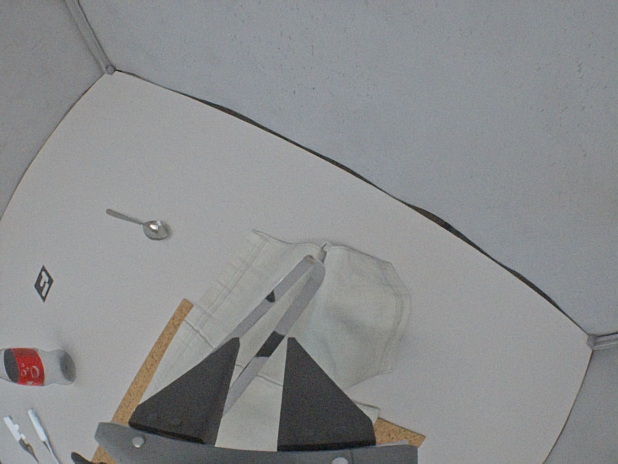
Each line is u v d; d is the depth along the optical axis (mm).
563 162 177
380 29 201
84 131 474
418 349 332
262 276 361
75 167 443
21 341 321
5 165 385
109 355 330
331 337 294
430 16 161
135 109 482
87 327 342
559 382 283
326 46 247
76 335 337
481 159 257
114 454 71
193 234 391
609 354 236
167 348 332
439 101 227
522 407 281
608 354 239
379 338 300
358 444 93
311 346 309
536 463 227
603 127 115
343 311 302
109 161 441
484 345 326
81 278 369
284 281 196
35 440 244
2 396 265
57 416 278
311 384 130
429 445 281
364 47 228
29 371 206
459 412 295
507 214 287
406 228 388
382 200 402
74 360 322
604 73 85
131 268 375
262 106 404
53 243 390
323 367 286
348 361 286
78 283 366
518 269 351
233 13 263
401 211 396
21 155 424
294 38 257
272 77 334
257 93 383
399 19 181
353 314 301
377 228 389
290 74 311
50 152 465
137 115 475
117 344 336
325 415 108
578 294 276
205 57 366
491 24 132
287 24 243
